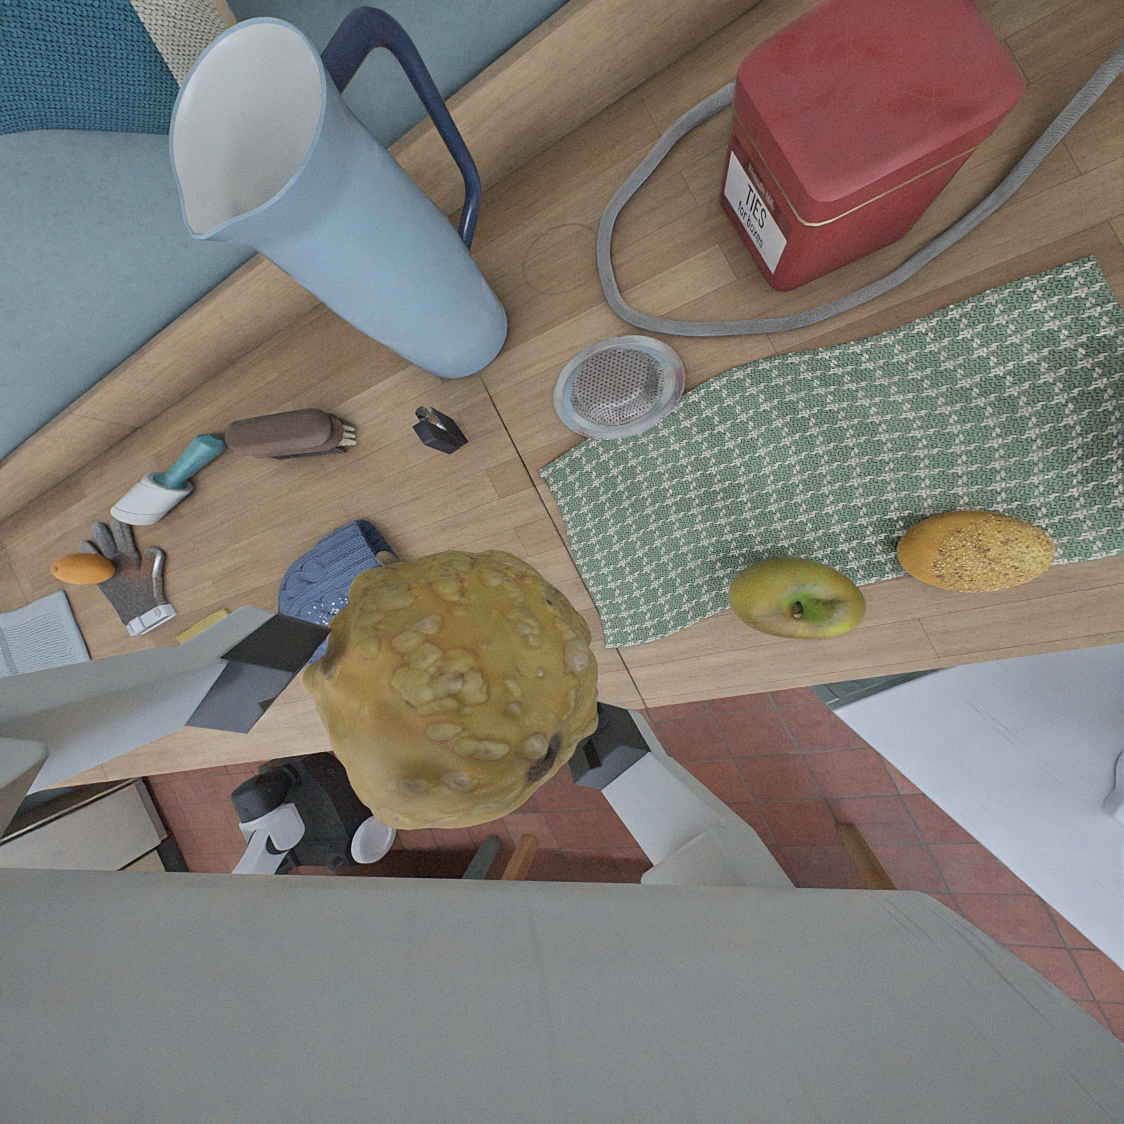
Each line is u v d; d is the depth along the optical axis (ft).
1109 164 0.694
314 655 1.364
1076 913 1.023
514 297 1.058
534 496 1.111
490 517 1.163
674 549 1.006
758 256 0.852
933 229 0.777
